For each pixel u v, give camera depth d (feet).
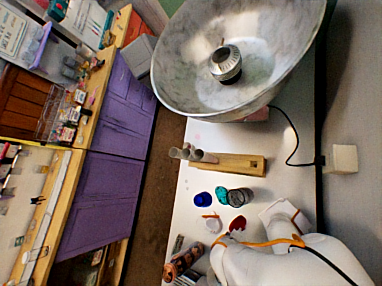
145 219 6.362
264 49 2.021
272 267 0.709
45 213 4.572
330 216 1.807
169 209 5.925
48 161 5.265
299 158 2.130
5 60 4.628
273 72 1.880
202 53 2.448
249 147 2.497
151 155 7.048
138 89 6.318
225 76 1.923
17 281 4.426
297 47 1.625
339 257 0.710
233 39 2.281
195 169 2.878
